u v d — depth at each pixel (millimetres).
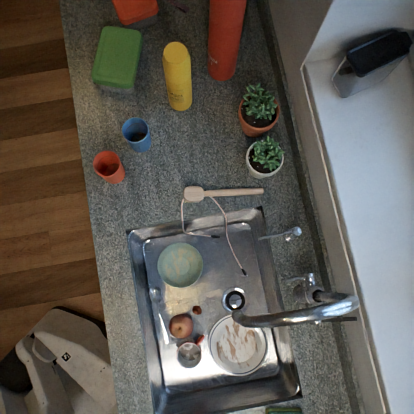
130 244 1043
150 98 1061
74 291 1889
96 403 1525
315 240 973
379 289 794
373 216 817
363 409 880
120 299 977
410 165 834
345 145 841
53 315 1675
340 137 844
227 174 1027
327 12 710
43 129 2016
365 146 841
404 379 766
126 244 999
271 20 1030
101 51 1016
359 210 819
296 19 867
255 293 1197
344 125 848
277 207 1014
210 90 1064
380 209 819
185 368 1072
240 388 1103
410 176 830
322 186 896
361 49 765
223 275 1205
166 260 1193
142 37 1037
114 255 995
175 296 1196
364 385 862
